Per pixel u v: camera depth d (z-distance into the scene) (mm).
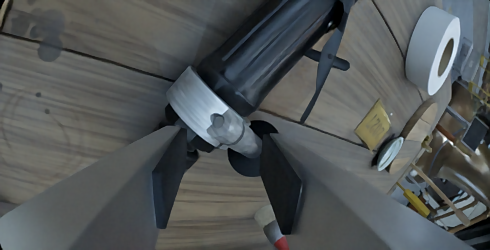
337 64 147
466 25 2801
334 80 263
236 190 295
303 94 252
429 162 4225
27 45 98
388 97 362
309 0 134
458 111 3669
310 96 259
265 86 150
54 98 129
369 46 260
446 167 4190
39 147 139
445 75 340
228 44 144
